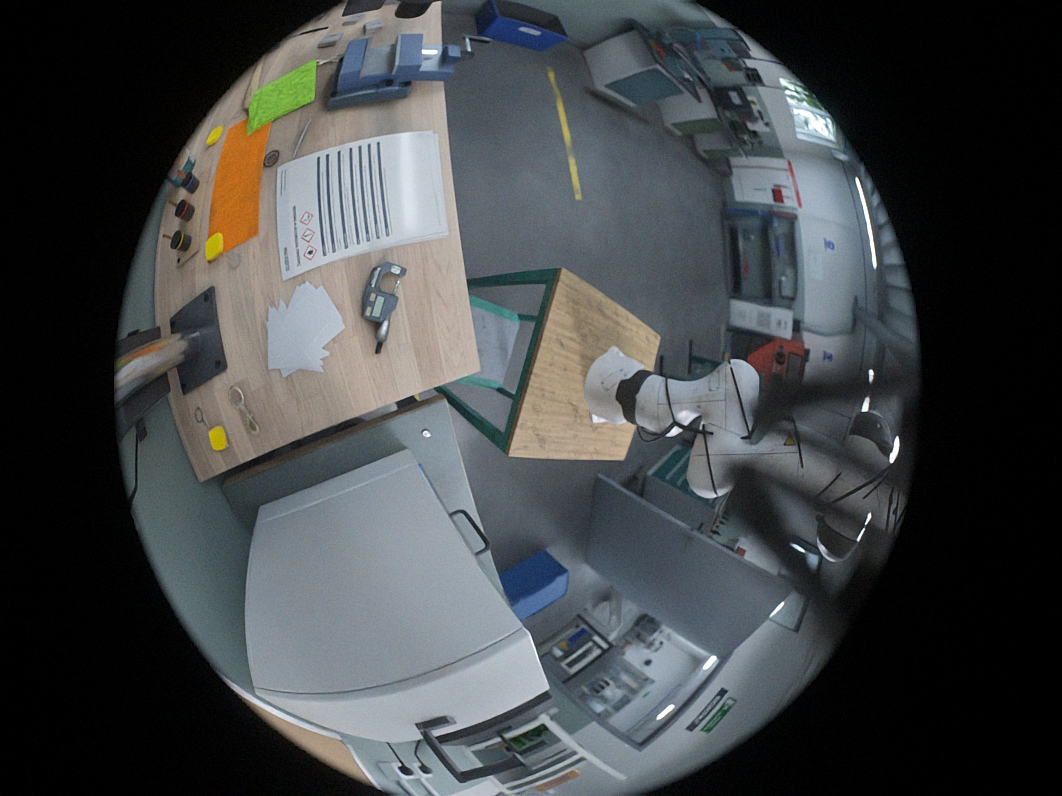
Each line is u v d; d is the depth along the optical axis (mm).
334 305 378
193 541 148
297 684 96
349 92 218
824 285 2123
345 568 296
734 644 1066
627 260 1997
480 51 889
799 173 1598
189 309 188
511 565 2107
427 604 258
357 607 240
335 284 369
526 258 1529
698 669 5069
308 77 148
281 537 327
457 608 254
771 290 3166
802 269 2449
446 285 477
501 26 699
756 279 3367
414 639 211
